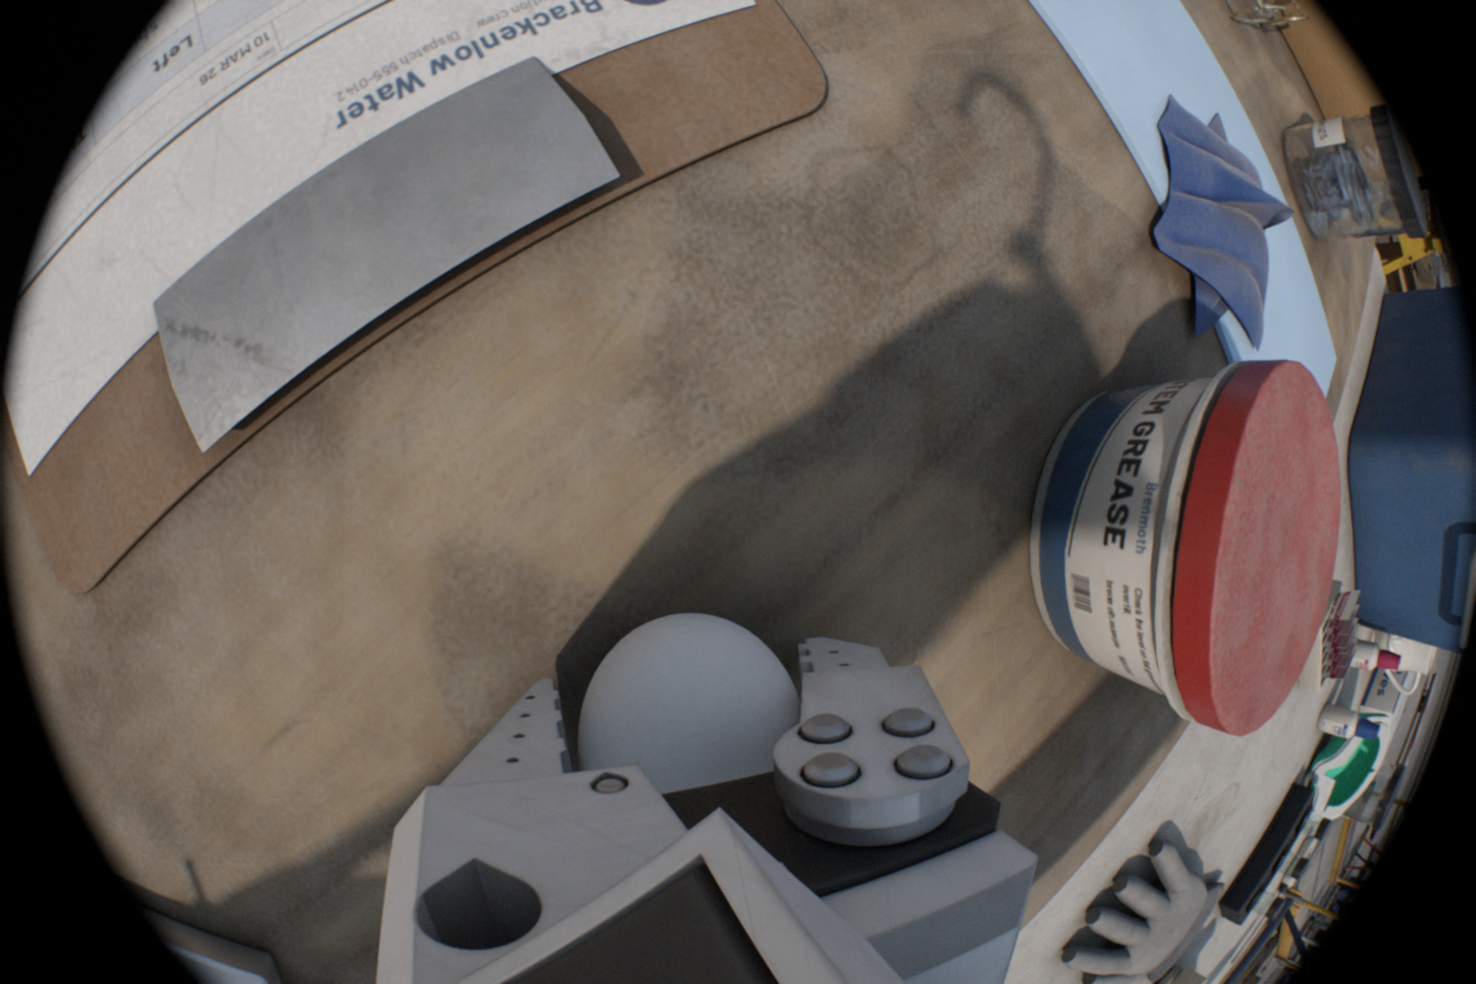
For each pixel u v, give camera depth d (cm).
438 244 11.3
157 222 9.4
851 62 15.4
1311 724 44.9
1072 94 18.4
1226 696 12.2
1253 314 21.1
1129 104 19.1
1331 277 28.5
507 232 11.8
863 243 15.8
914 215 16.2
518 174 11.7
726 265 14.6
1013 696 18.5
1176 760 32.9
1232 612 11.9
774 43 14.2
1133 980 32.5
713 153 14.1
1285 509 12.8
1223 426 12.2
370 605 12.3
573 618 13.9
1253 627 12.5
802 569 15.7
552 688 12.6
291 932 11.3
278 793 11.5
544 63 12.4
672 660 11.3
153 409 9.9
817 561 15.8
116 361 9.3
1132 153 19.5
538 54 12.3
